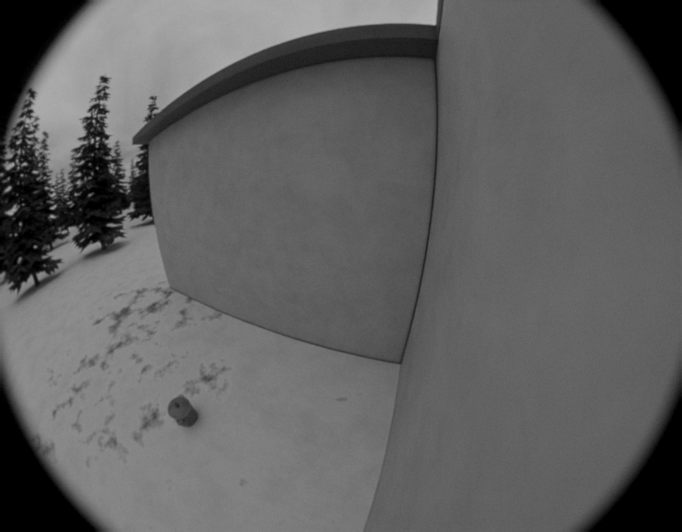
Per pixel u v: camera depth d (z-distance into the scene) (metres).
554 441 0.080
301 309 2.283
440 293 0.907
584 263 0.119
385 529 0.343
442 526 0.139
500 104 0.292
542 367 0.158
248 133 1.730
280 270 2.179
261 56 1.134
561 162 0.148
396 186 1.539
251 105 1.608
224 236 2.288
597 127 0.066
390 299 1.900
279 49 1.080
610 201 0.075
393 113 1.330
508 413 0.190
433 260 1.249
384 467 1.005
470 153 0.563
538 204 0.217
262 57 1.137
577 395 0.082
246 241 2.196
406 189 1.524
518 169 0.271
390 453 1.012
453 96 0.708
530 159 0.225
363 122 1.424
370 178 1.578
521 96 0.202
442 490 0.236
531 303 0.221
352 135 1.489
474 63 0.368
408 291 1.817
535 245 0.227
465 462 0.228
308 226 1.894
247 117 1.667
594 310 0.095
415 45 0.912
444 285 0.850
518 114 0.231
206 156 1.978
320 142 1.583
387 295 1.895
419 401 0.791
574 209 0.136
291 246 2.028
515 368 0.219
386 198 1.598
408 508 0.318
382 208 1.636
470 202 0.580
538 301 0.204
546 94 0.134
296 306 2.291
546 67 0.105
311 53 1.117
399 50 1.017
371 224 1.711
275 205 1.923
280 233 2.015
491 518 0.073
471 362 0.395
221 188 2.061
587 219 0.114
